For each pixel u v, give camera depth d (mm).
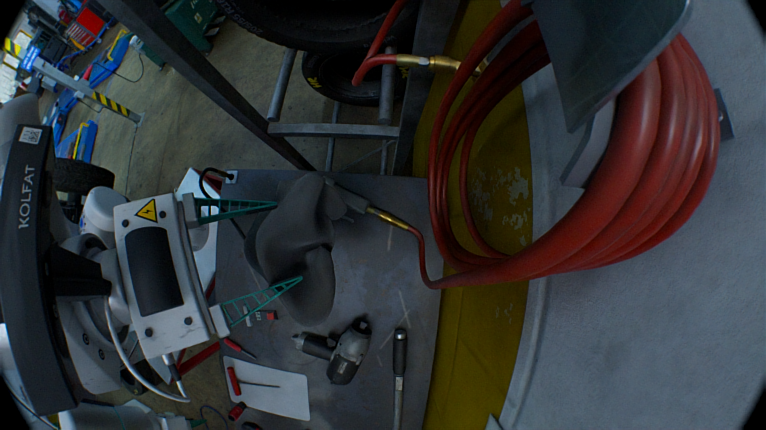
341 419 518
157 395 1236
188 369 739
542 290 204
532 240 235
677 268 66
